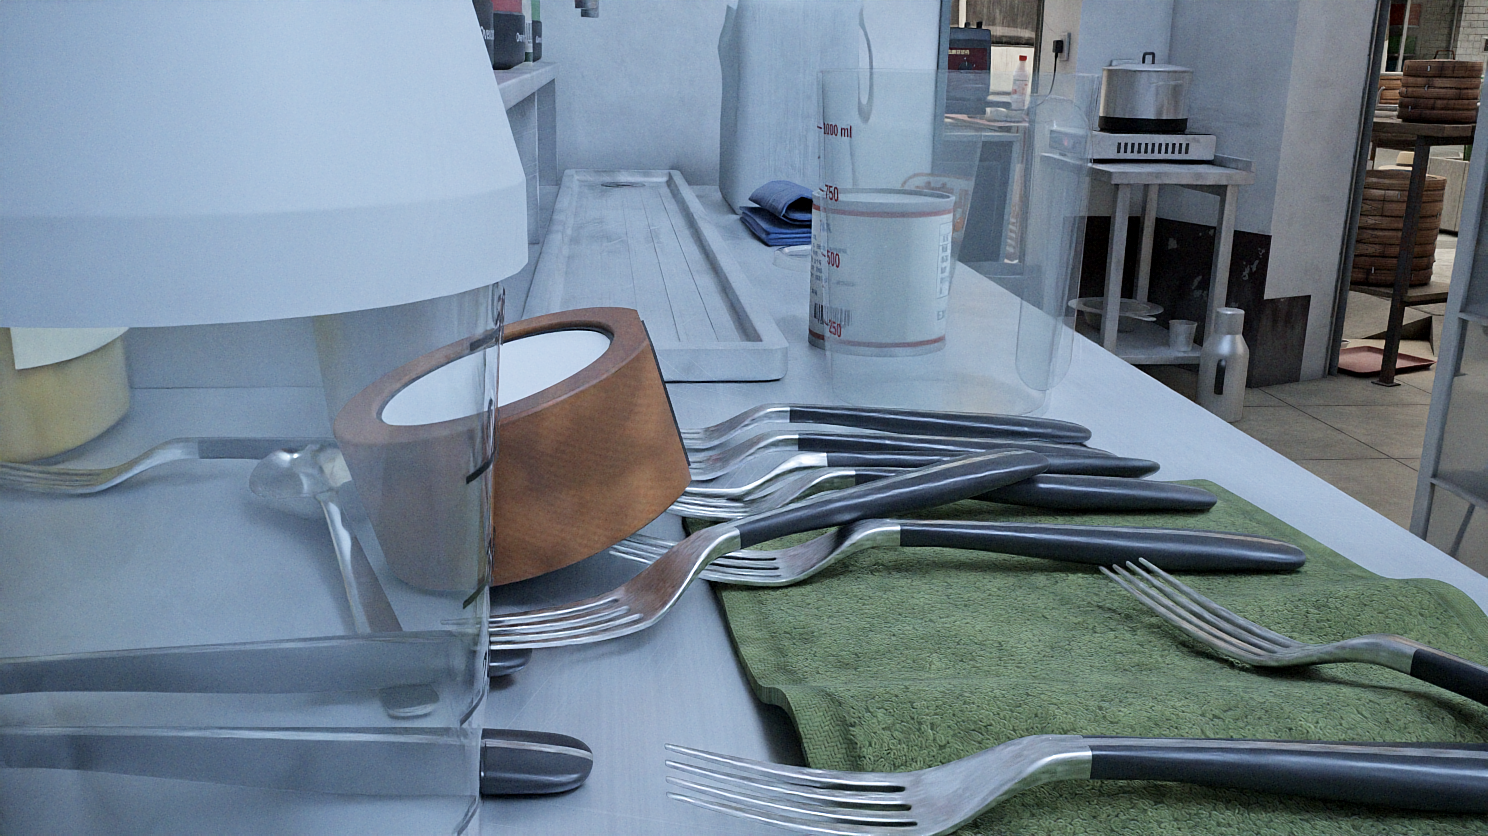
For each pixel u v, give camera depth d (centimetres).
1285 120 373.1
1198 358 368.2
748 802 25.5
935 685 30.0
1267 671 33.0
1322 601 35.8
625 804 27.6
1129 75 372.2
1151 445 53.7
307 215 14.8
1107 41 405.0
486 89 17.5
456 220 16.4
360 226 15.2
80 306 14.1
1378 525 45.0
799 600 36.8
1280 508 46.5
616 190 139.8
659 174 149.8
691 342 62.6
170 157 14.1
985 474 41.3
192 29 14.2
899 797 26.6
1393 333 396.8
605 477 36.4
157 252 14.1
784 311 79.9
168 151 14.1
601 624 34.2
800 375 64.2
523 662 32.3
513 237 17.9
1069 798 26.9
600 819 27.0
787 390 61.3
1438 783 26.3
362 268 15.3
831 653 33.5
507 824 26.8
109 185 13.9
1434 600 35.7
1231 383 353.8
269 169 14.5
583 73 150.5
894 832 25.3
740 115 123.1
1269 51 374.8
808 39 121.8
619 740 30.1
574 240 103.3
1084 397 61.1
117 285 14.1
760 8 120.6
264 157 14.5
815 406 52.6
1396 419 363.0
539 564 36.3
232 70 14.4
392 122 15.6
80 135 13.9
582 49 149.7
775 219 112.1
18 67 13.8
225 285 14.5
